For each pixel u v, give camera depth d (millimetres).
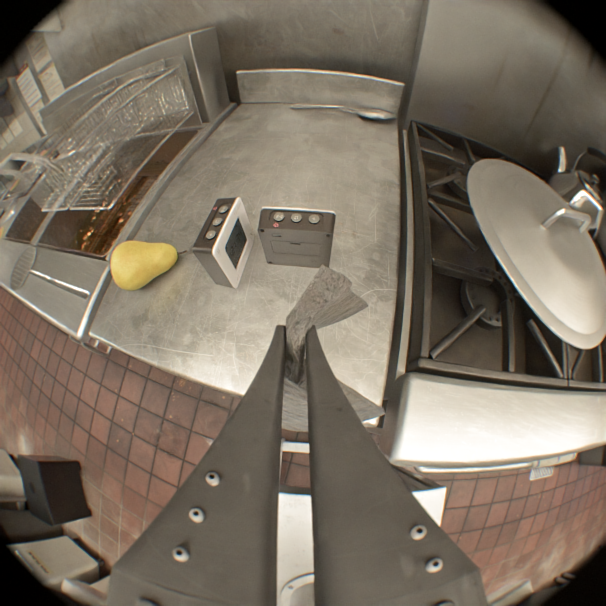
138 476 922
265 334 292
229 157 430
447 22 234
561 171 344
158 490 902
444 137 506
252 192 385
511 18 139
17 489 558
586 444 190
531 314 372
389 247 338
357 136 456
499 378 258
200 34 306
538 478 815
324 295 90
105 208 339
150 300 311
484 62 284
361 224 355
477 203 212
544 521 652
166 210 378
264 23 384
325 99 503
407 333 328
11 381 1042
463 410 246
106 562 604
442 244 466
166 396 1109
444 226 486
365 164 414
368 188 387
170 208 380
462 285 374
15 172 216
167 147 555
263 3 322
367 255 333
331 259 331
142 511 835
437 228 483
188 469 964
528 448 213
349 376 271
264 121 489
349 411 62
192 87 413
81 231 520
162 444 1007
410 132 502
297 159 420
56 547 392
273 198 378
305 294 93
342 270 324
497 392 251
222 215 266
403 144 512
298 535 265
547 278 168
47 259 358
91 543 650
